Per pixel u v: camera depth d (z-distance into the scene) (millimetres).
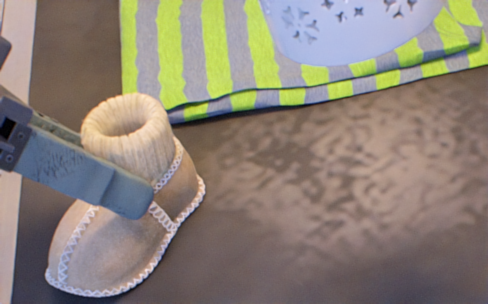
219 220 681
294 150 716
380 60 742
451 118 714
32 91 805
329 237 657
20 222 708
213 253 662
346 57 443
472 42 742
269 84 739
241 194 694
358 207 670
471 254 630
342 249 648
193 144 736
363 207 670
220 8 820
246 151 722
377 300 617
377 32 436
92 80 804
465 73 744
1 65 563
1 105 530
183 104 751
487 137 696
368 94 744
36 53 839
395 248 642
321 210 674
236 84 739
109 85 796
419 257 635
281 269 644
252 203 687
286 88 744
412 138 707
